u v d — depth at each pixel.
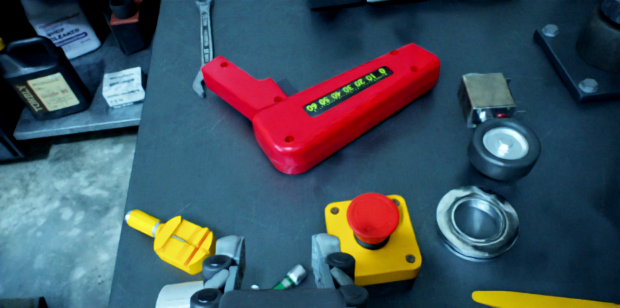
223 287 0.179
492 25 0.577
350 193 0.443
